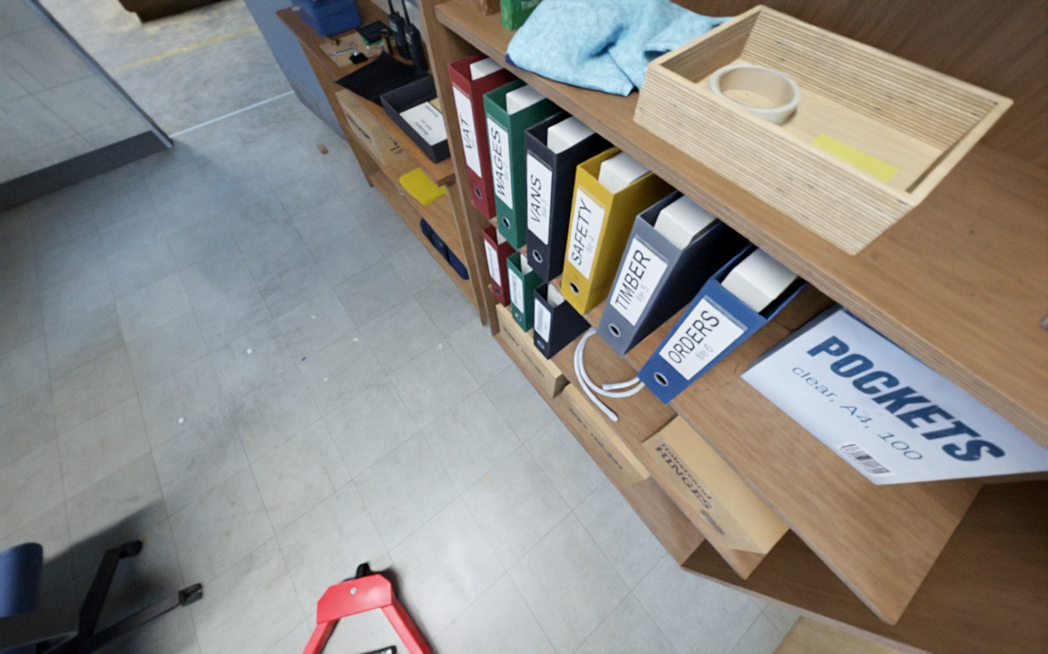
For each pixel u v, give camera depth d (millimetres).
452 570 1230
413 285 1805
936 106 354
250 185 2177
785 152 308
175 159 2304
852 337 460
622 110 422
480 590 1202
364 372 1584
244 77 2767
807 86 422
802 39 402
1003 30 340
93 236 1993
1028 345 271
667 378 585
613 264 630
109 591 1214
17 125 1919
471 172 790
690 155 379
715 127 342
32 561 897
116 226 2027
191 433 1465
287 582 1220
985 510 537
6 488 1374
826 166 291
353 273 1846
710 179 363
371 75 1166
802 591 674
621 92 429
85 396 1547
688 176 366
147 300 1783
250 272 1858
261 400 1528
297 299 1774
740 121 322
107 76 2021
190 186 2179
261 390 1550
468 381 1557
